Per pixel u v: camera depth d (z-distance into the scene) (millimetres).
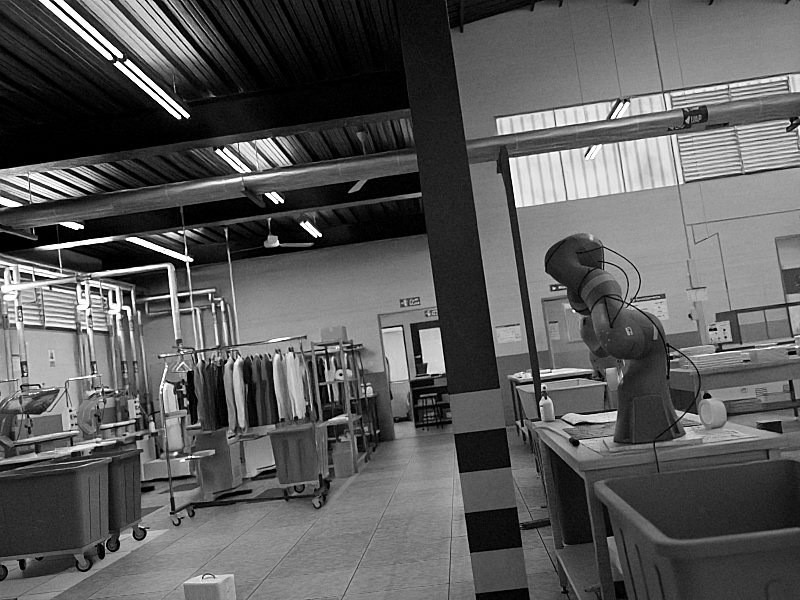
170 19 5285
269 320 14534
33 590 5846
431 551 5446
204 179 7035
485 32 14667
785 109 6753
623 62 14443
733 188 14129
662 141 14470
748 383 6510
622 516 2068
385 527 6483
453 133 3255
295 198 10137
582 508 4321
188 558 6270
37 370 11038
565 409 6732
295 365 8218
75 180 8687
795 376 6488
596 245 3081
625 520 2033
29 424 10172
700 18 14406
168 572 5860
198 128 6864
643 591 2121
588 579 3555
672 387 7261
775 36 14286
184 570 5857
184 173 9091
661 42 14423
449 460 10309
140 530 7353
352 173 7006
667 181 14408
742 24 14344
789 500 2489
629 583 2364
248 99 6852
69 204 7080
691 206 14157
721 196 14133
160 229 10106
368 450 11535
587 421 3739
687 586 1705
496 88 14571
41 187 8788
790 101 6707
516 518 3118
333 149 8971
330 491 8920
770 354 6611
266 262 14622
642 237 14175
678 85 14340
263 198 10167
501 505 3125
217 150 7245
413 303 14369
